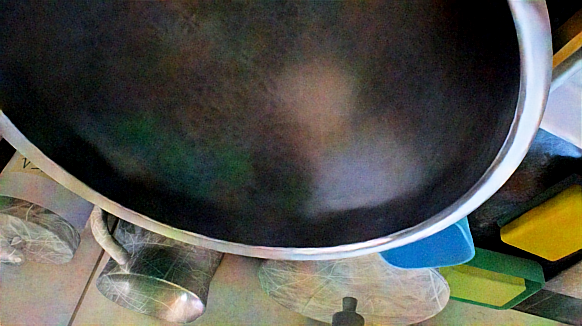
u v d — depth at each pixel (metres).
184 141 0.321
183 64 0.315
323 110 0.324
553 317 0.598
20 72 0.242
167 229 0.289
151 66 0.306
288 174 0.325
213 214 0.309
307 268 0.387
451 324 0.559
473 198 0.219
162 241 0.367
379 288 0.393
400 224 0.261
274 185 0.324
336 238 0.285
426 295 0.397
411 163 0.280
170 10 0.295
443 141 0.262
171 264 0.359
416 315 0.434
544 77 0.161
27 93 0.247
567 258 0.485
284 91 0.329
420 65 0.275
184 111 0.322
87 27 0.270
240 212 0.315
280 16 0.298
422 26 0.265
